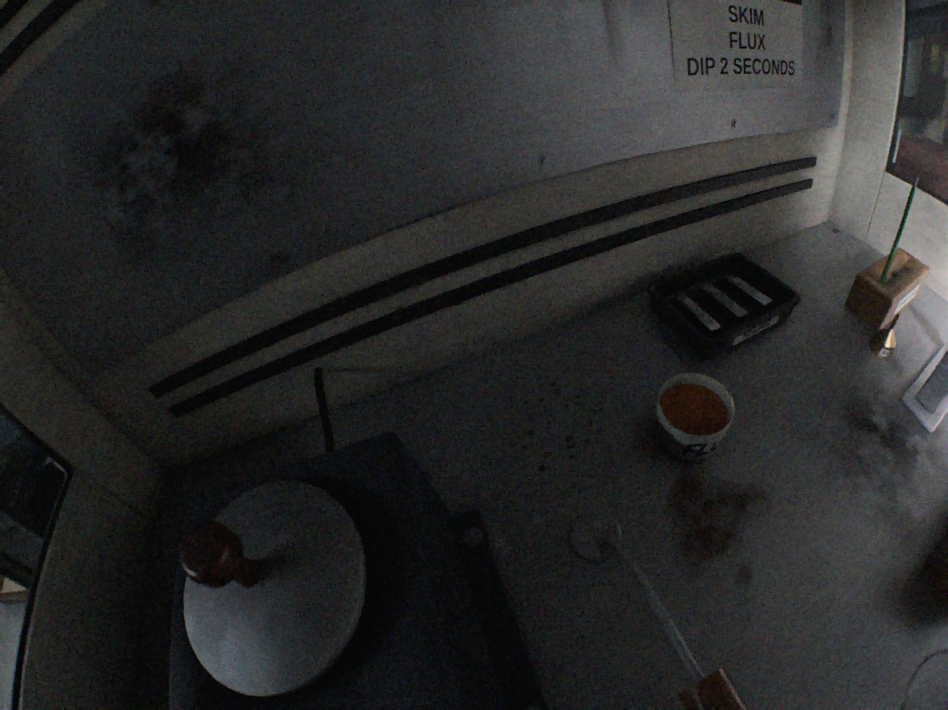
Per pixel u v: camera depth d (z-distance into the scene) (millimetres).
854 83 241
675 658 151
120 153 166
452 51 194
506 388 326
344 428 338
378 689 104
